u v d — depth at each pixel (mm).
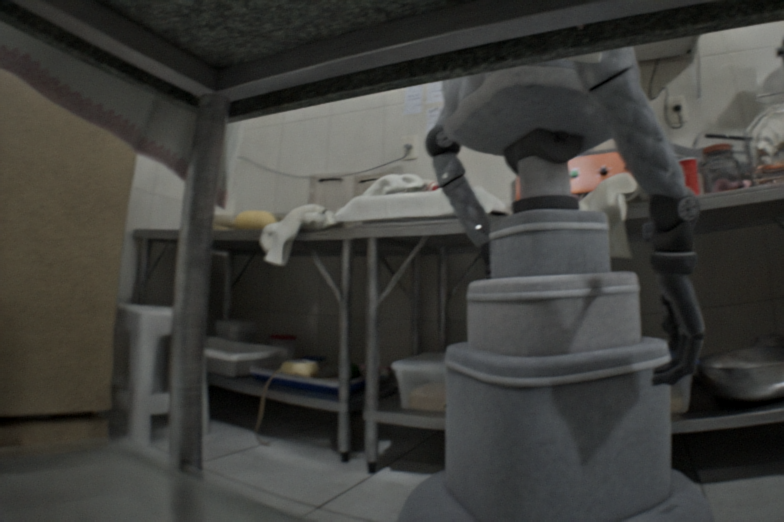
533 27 401
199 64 508
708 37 1869
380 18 442
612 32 434
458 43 428
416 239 1662
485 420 619
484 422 620
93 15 384
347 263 1454
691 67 1855
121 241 1159
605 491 540
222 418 1556
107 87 489
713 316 1508
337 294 1438
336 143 2415
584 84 610
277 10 424
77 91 457
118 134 512
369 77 536
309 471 1132
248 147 2649
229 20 437
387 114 2356
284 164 2501
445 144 1141
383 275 2070
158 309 1456
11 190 877
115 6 400
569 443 556
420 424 1151
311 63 470
